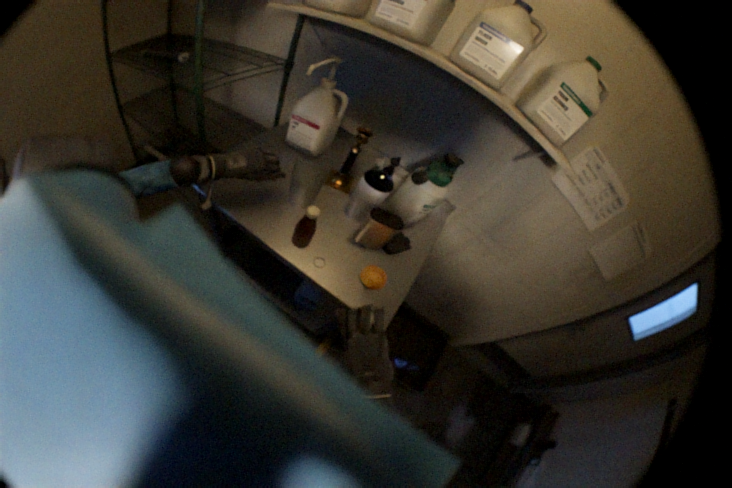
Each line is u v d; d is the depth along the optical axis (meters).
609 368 0.726
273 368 0.089
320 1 0.368
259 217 0.666
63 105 0.619
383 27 0.379
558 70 0.222
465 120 0.604
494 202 0.745
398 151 0.848
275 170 0.551
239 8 0.588
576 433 0.792
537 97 0.307
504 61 0.292
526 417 1.379
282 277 1.304
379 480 0.050
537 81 0.309
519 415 1.377
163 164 0.394
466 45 0.314
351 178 0.814
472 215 0.847
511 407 1.498
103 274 0.054
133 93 1.023
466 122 0.607
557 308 0.811
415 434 0.120
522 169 0.590
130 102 1.060
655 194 0.221
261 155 0.512
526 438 1.150
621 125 0.227
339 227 0.720
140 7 0.485
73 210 0.070
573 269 0.651
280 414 0.054
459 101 0.568
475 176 0.727
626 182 0.313
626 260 0.427
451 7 0.284
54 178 0.074
